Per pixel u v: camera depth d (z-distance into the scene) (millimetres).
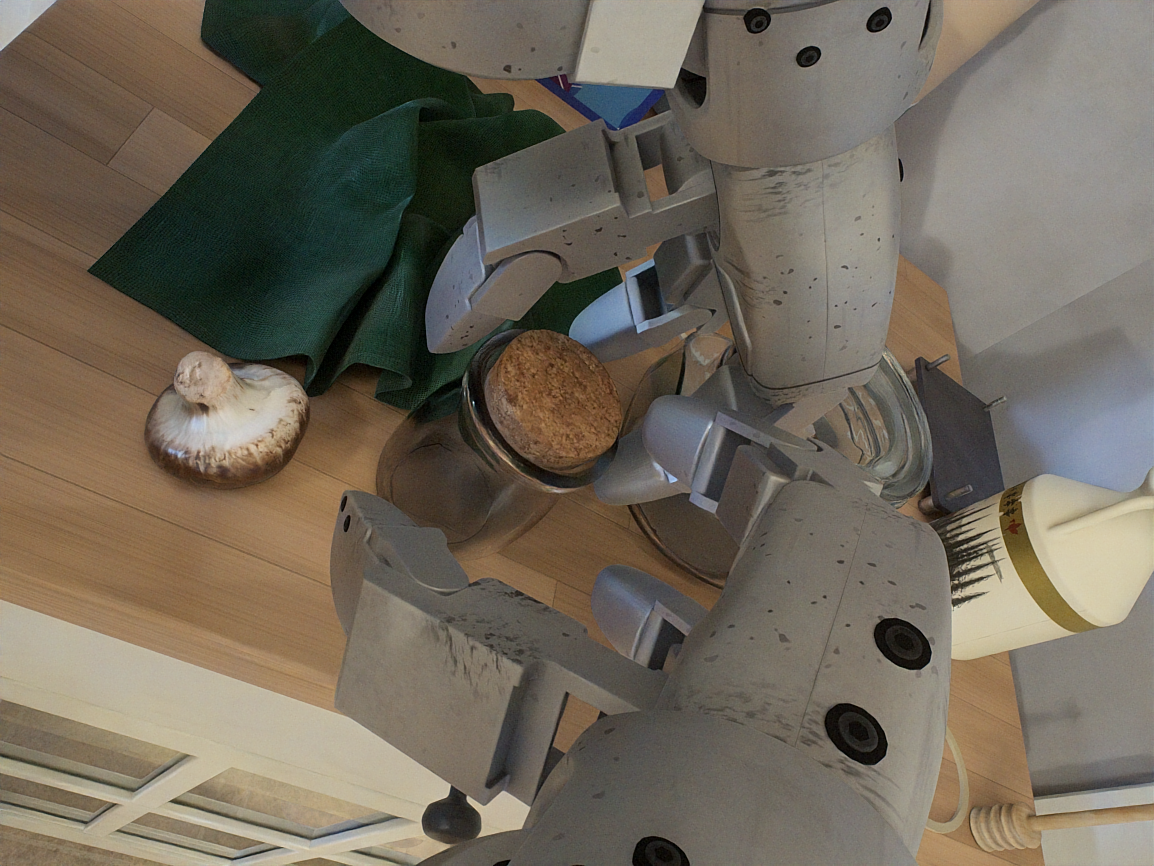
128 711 405
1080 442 634
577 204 188
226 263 301
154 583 244
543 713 133
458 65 127
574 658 134
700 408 230
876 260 179
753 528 149
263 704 359
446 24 121
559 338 265
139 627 245
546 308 390
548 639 138
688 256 264
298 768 447
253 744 421
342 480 294
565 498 351
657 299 302
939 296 680
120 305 275
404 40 126
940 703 117
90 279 272
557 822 79
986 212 646
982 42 407
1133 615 545
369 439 307
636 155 194
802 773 90
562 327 393
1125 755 511
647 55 129
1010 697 483
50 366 253
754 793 84
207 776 503
